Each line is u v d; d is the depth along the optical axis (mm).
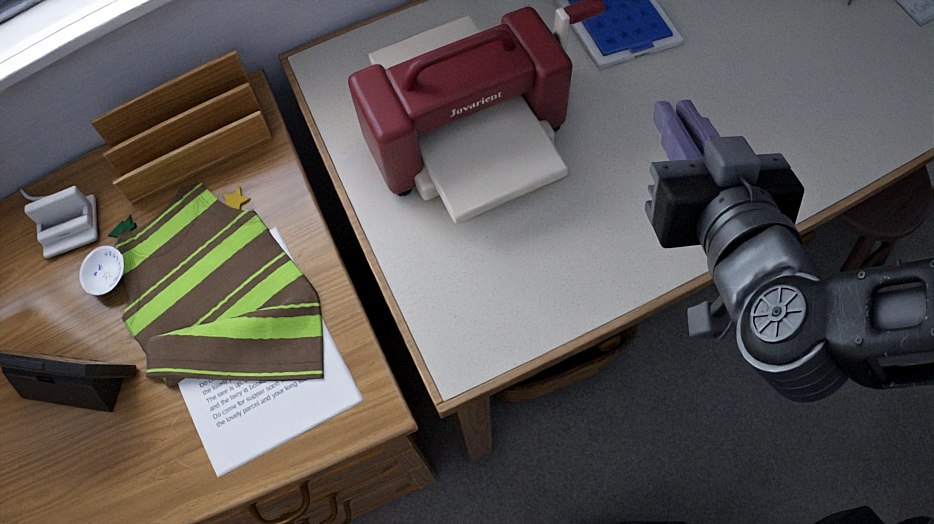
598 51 1095
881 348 366
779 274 443
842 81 1085
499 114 993
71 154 1087
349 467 1045
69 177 1066
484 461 1614
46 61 866
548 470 1601
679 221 519
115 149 975
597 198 1009
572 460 1608
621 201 1006
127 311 967
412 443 1138
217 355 929
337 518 1410
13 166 1032
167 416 912
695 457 1599
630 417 1642
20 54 860
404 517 1568
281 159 1060
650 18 1114
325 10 1109
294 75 1110
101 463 886
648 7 1124
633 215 997
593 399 1662
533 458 1613
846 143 1038
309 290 972
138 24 945
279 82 1203
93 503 863
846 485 1549
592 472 1596
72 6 889
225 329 936
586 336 932
